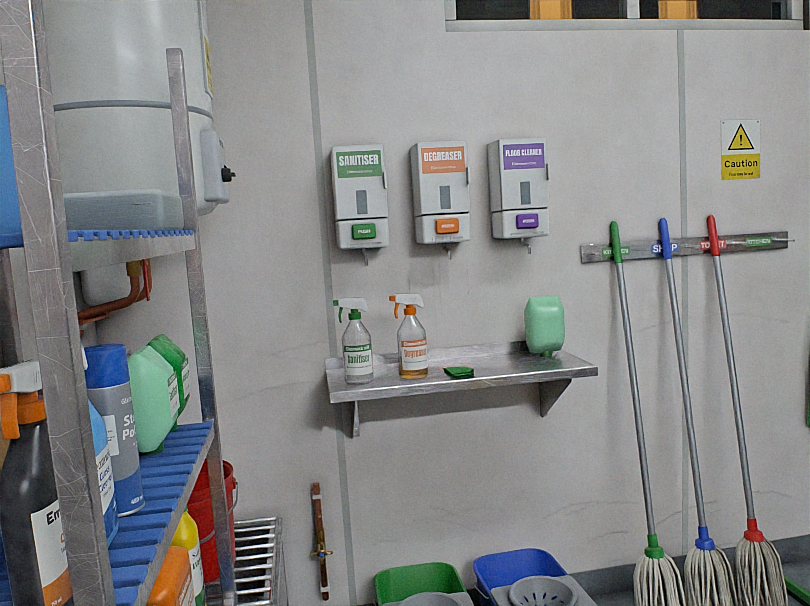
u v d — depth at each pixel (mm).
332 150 1884
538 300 2036
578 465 2257
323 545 2069
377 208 1921
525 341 2173
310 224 2024
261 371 2051
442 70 2033
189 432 1297
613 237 2152
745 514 2387
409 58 2013
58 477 589
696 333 2271
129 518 908
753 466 2369
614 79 2123
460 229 1966
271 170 1987
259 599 2043
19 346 1345
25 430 668
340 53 1980
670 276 2164
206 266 1989
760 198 2252
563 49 2085
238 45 1932
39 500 645
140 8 1420
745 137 2216
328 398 2094
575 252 2168
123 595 709
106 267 1781
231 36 1926
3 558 817
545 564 2168
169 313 1988
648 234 2202
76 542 598
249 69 1944
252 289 2018
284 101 1970
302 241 2026
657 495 2320
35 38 547
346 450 2122
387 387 1812
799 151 2256
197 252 1364
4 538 639
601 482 2279
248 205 1988
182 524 1339
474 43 2039
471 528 2222
